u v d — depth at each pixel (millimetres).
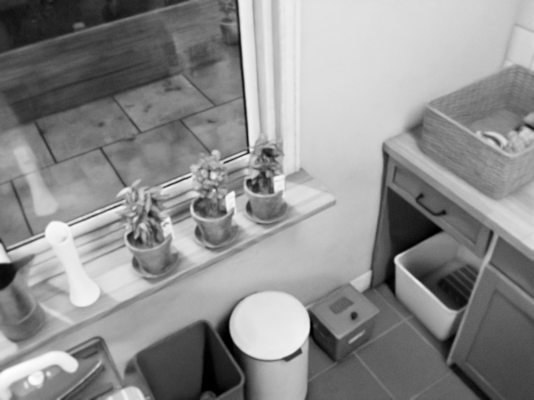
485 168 1690
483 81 1934
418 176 1905
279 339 1811
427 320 2363
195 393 2172
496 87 2006
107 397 1297
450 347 2328
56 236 1305
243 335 1834
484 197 1736
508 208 1693
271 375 1863
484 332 1936
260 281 2080
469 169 1757
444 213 1855
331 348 2247
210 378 2170
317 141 1789
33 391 1231
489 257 1778
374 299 2537
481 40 1970
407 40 1747
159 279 1468
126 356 1886
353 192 2081
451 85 2029
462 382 2201
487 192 1747
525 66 2053
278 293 1966
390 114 1924
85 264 1521
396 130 2001
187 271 1493
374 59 1712
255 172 1477
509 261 1704
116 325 1763
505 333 1836
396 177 2034
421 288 2280
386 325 2426
